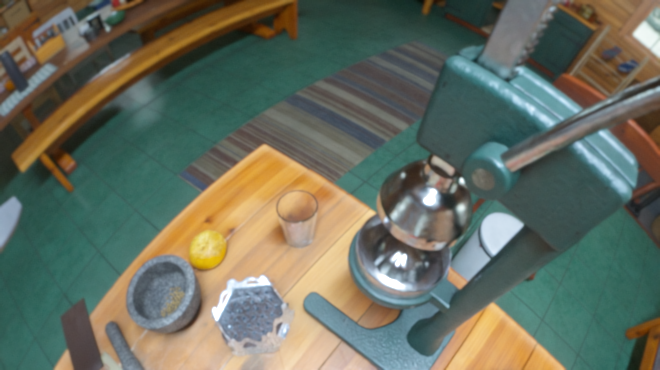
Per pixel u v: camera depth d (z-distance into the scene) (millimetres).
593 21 1526
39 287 1197
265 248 542
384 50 1972
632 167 137
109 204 1358
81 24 749
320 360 525
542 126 131
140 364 451
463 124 160
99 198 1350
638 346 1811
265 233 547
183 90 1582
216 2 1491
